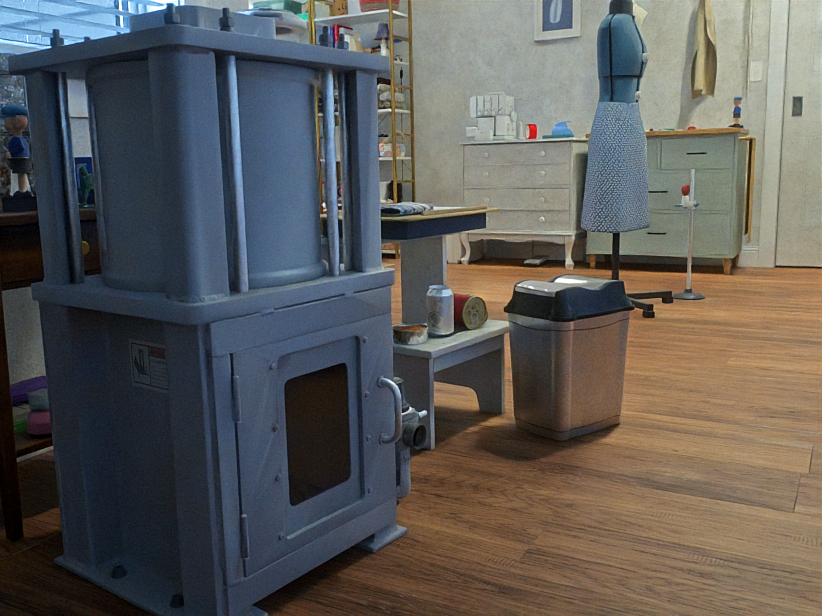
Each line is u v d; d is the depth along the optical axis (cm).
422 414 155.9
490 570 132.7
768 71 481.0
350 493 135.0
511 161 520.2
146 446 129.4
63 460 133.8
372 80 131.7
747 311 355.4
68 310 126.0
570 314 187.0
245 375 112.5
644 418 209.8
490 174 528.7
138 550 135.6
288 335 118.6
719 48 493.8
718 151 462.2
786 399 223.6
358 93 129.3
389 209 193.7
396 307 386.0
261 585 118.6
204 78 104.9
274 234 120.6
